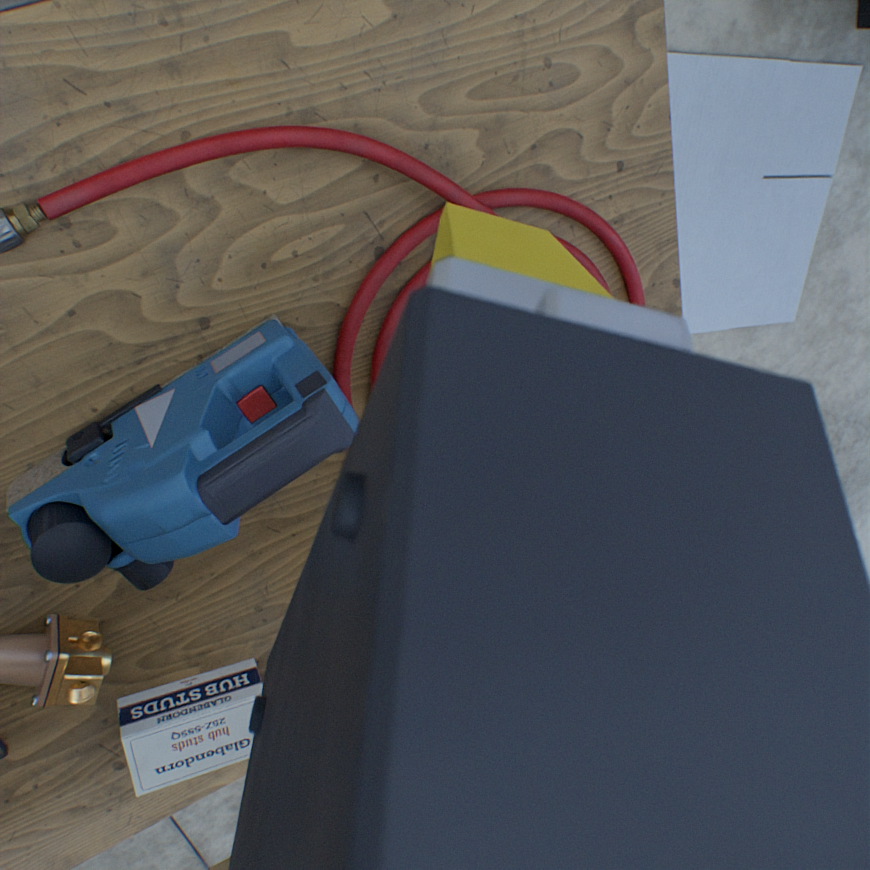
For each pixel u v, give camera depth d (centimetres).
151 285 59.4
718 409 7.0
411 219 65.9
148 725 71.1
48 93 51.5
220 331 63.1
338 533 7.0
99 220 56.0
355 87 59.5
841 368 237.2
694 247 192.3
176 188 57.2
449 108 63.2
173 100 54.7
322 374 55.0
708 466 6.5
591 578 5.6
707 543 6.1
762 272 205.4
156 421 57.5
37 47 50.2
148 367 61.9
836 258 215.9
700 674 5.4
